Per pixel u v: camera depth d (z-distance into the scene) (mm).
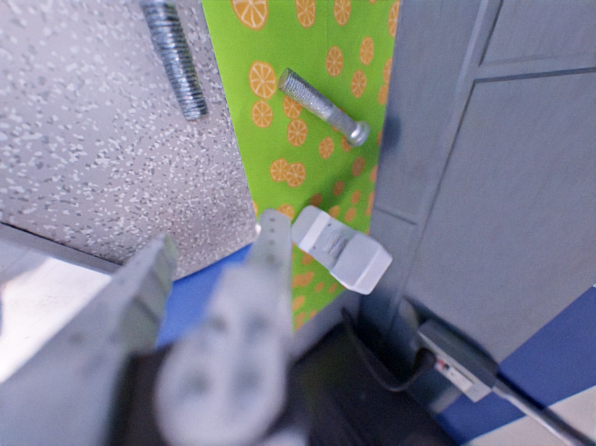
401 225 354
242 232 227
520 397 289
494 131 211
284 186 235
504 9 176
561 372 247
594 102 159
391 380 408
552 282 221
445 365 331
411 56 244
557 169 187
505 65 190
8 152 111
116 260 164
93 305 60
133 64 125
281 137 206
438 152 263
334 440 346
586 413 243
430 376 452
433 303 365
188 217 184
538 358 261
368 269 182
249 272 54
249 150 191
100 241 152
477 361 314
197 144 164
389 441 339
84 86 117
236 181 197
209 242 207
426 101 250
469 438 427
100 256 156
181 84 128
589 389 231
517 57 180
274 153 209
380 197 368
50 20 102
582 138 169
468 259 284
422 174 289
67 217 136
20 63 102
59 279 133
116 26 115
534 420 298
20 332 132
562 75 165
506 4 174
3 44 97
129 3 114
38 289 128
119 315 56
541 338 250
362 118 265
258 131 189
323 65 201
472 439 421
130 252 168
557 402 263
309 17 174
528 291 242
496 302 276
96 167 134
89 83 118
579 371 232
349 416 370
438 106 242
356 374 423
